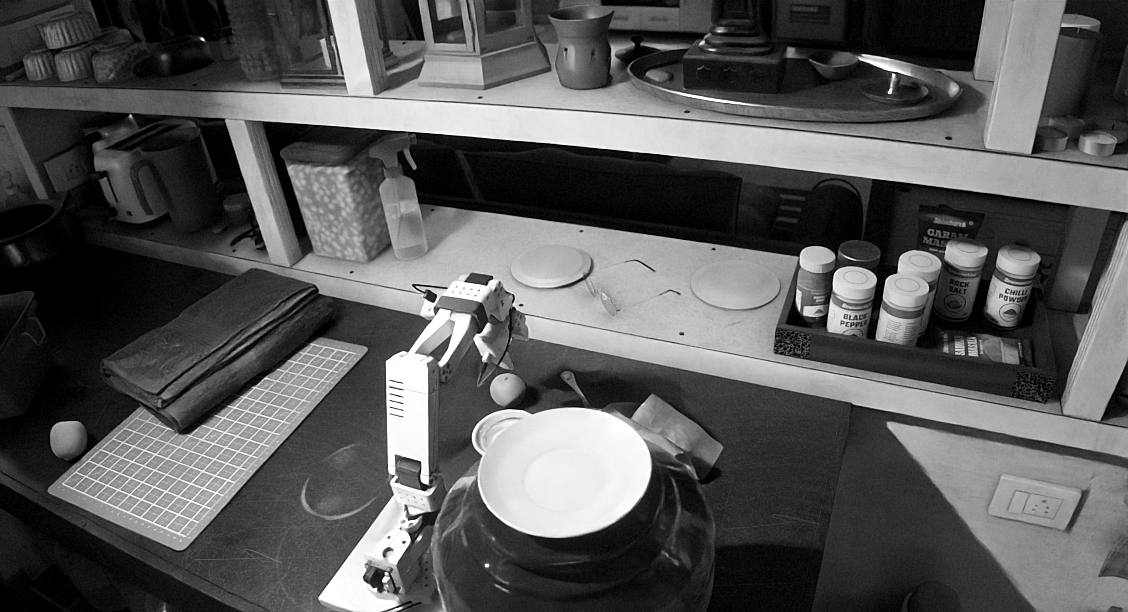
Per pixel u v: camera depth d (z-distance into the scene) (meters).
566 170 1.692
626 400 1.082
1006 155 0.771
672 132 0.922
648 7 5.636
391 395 0.778
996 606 1.196
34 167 1.593
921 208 1.111
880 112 0.840
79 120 1.672
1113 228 1.721
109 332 1.335
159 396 1.052
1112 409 0.907
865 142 0.830
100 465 1.029
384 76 1.090
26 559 1.744
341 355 1.218
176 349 1.142
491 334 0.916
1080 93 0.815
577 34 0.976
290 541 0.901
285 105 1.160
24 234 1.399
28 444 1.080
